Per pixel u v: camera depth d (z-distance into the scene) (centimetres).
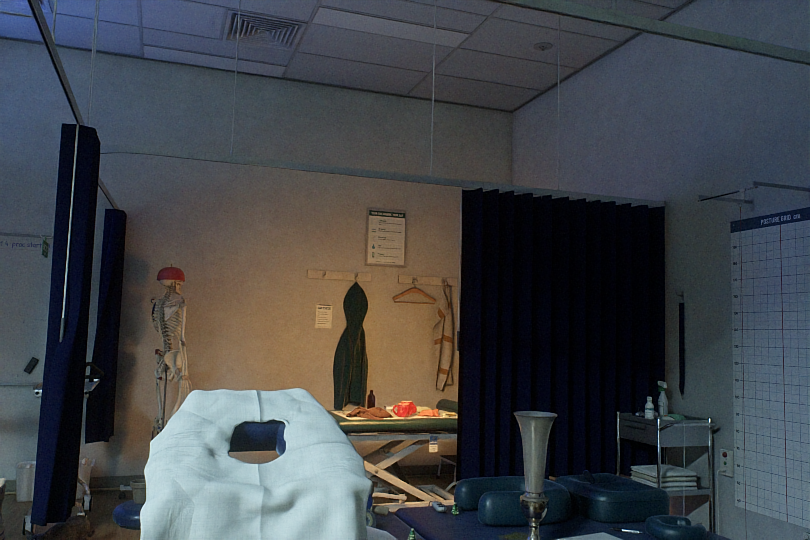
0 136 567.0
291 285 634.6
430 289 678.7
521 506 280.7
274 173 638.0
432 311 677.5
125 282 588.8
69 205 324.8
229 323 614.0
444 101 698.7
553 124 645.3
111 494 555.5
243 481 101.7
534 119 679.8
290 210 640.0
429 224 684.0
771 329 400.9
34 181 572.4
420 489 551.8
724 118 445.6
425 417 512.6
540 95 671.0
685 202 474.6
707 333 448.5
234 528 97.0
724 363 433.5
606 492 325.6
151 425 586.3
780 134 403.8
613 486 345.7
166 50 589.3
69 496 320.7
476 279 436.0
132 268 591.6
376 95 676.9
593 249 468.2
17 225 565.7
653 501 328.3
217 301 612.2
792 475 382.1
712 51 459.1
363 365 632.7
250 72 634.1
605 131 567.2
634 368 477.6
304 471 104.9
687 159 475.3
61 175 325.1
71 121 585.4
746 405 414.7
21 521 472.2
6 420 551.8
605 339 468.3
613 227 470.6
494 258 439.9
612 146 557.0
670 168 490.9
